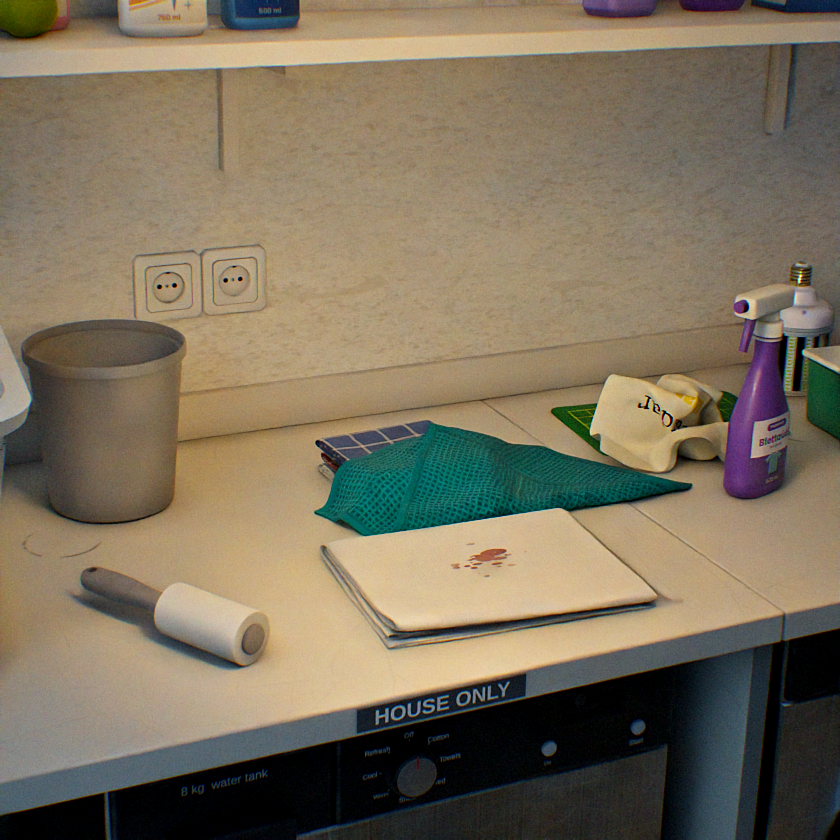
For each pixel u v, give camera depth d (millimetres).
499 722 1578
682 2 2000
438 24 1813
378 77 1989
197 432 2021
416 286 2105
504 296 2167
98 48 1568
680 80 2174
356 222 2040
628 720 1649
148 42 1616
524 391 2208
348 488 1803
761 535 1776
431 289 2116
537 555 1684
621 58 2125
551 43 1771
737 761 1696
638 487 1858
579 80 2109
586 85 2115
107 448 1732
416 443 1876
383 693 1436
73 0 1806
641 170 2194
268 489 1874
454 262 2118
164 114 1891
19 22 1598
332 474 1901
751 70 2217
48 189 1862
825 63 2265
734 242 2298
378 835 1565
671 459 1949
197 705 1410
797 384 2223
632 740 1659
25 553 1698
